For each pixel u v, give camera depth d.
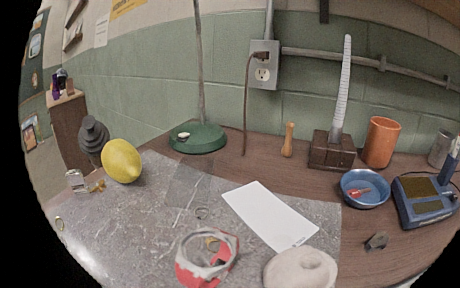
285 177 0.304
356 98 0.391
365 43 0.350
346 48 0.285
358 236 0.159
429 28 0.257
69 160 0.822
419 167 0.276
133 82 0.654
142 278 0.080
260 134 0.474
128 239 0.127
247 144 0.419
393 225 0.155
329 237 0.168
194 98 0.549
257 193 0.260
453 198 0.102
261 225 0.197
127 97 0.699
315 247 0.156
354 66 0.374
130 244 0.121
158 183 0.251
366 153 0.327
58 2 0.902
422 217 0.120
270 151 0.392
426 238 0.093
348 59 0.289
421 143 0.338
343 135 0.361
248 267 0.132
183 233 0.167
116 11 0.615
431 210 0.121
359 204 0.201
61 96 0.841
